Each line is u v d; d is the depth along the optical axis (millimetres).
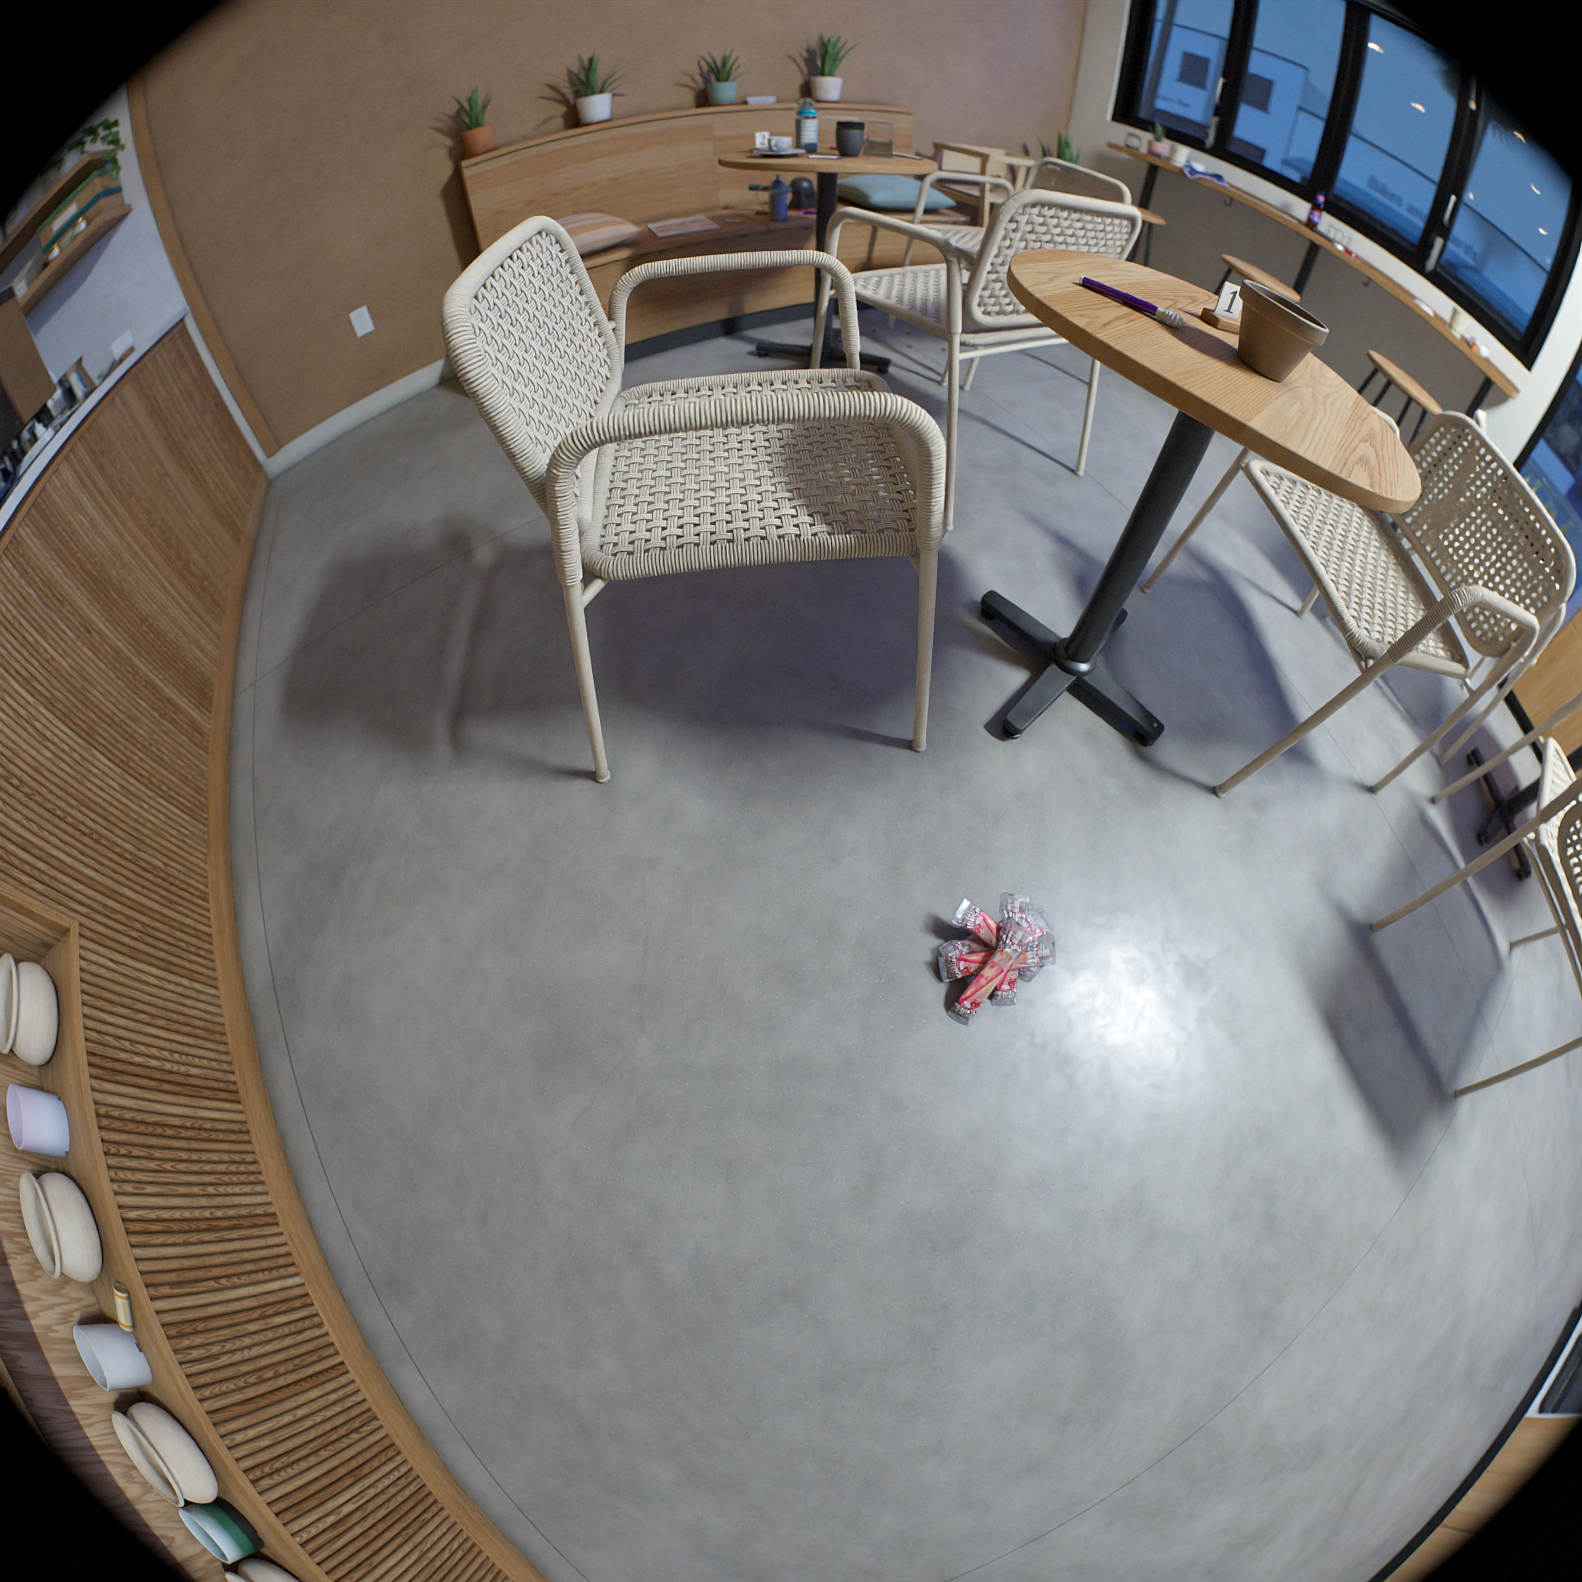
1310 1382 527
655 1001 908
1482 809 1057
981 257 787
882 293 1103
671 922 961
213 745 1027
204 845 896
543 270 574
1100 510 1412
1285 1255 678
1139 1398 595
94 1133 334
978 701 1140
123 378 593
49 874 421
